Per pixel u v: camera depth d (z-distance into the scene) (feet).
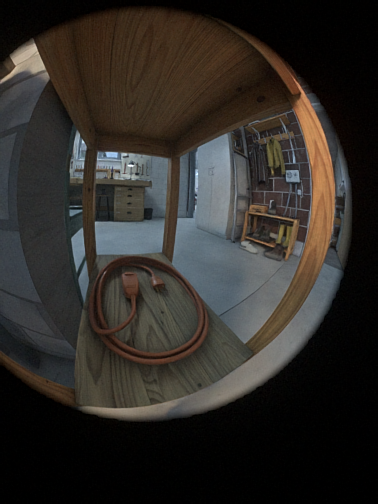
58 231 0.805
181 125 1.028
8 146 0.283
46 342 0.441
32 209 0.476
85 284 2.053
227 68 0.237
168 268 1.213
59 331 0.463
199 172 6.955
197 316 0.613
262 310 1.038
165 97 0.649
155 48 0.222
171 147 1.451
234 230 4.632
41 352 0.418
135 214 8.599
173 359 0.284
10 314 0.342
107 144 1.300
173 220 1.585
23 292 0.382
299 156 1.894
